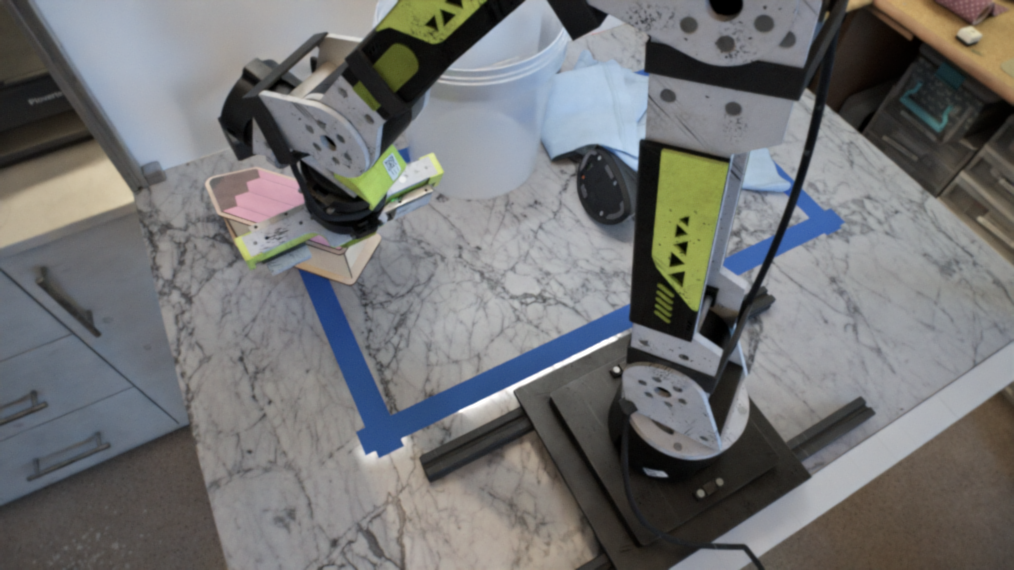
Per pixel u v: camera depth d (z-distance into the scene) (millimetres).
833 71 1552
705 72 215
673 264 298
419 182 541
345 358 579
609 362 554
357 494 509
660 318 337
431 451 511
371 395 558
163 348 1166
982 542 1355
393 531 494
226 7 602
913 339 605
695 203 259
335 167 380
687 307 318
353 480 516
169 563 1294
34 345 1001
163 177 693
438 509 504
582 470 499
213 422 540
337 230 482
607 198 655
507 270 640
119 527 1331
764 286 612
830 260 658
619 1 207
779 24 187
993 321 620
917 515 1388
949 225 691
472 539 492
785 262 655
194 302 609
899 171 738
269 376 567
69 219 853
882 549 1345
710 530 475
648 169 260
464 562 482
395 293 621
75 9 536
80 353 1068
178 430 1460
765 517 509
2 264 857
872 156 751
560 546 490
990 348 602
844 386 575
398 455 529
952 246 674
